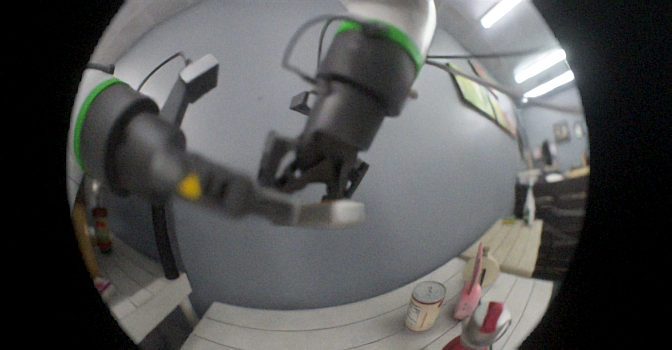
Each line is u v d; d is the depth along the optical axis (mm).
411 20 74
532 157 1319
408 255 370
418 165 417
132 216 195
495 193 541
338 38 103
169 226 249
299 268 314
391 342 135
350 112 116
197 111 315
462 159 477
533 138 1223
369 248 353
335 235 343
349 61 96
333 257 333
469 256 344
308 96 194
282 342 151
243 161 328
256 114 349
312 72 397
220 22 370
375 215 368
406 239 376
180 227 261
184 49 319
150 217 229
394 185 391
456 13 554
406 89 109
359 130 122
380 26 77
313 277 316
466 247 430
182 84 80
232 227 299
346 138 122
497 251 262
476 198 476
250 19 397
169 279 158
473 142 522
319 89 117
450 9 546
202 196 57
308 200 344
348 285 327
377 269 347
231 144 327
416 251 377
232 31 373
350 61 96
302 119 370
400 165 404
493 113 638
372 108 117
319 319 238
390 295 303
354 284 330
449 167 450
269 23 407
